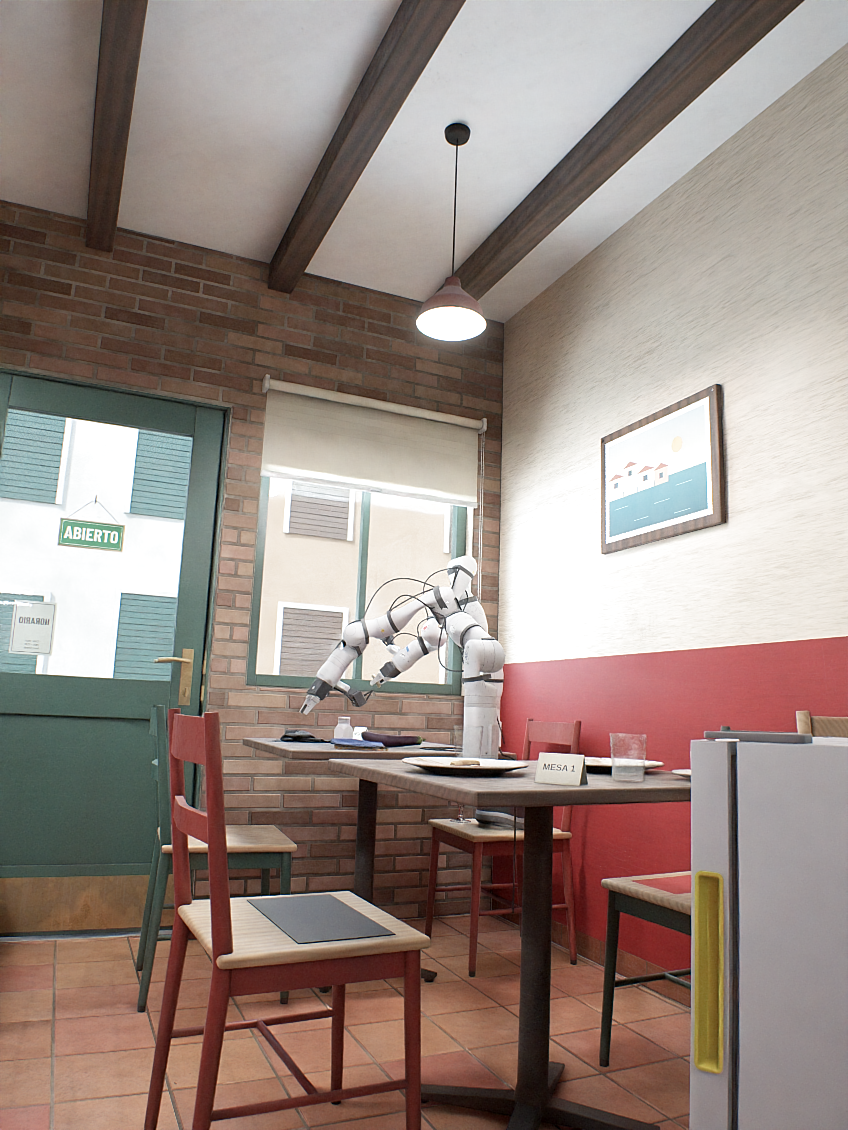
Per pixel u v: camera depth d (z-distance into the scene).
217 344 3.357
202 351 3.326
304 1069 1.879
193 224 3.228
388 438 3.606
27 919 2.767
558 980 2.606
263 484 3.415
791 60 2.265
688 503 2.595
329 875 3.231
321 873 3.219
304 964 1.362
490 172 2.853
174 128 2.666
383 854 3.338
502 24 2.203
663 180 2.849
